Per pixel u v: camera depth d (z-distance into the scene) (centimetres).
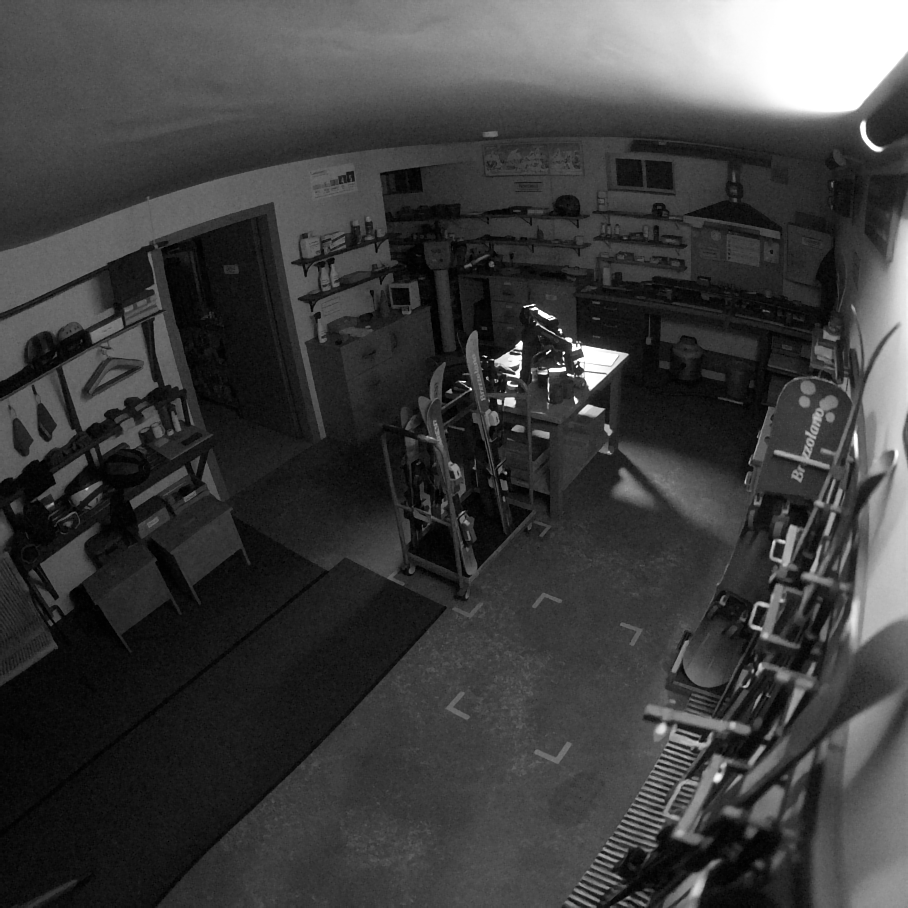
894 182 96.0
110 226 263.8
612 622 269.7
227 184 326.9
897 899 35.5
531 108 150.6
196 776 197.6
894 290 96.0
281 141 156.3
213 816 179.2
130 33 27.9
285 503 391.1
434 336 634.2
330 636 278.6
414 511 279.5
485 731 222.6
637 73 70.6
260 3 27.6
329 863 164.5
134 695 237.5
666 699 223.2
